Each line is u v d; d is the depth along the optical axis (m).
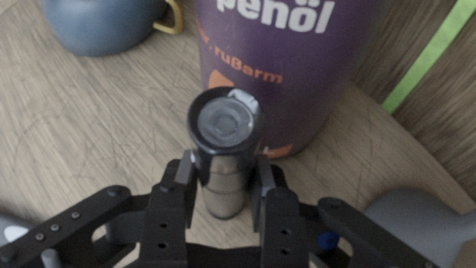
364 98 0.247
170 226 0.087
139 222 0.110
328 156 0.225
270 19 0.100
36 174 0.205
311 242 0.115
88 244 0.092
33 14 0.269
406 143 0.233
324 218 0.110
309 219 0.114
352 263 0.099
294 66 0.119
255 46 0.114
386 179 0.220
